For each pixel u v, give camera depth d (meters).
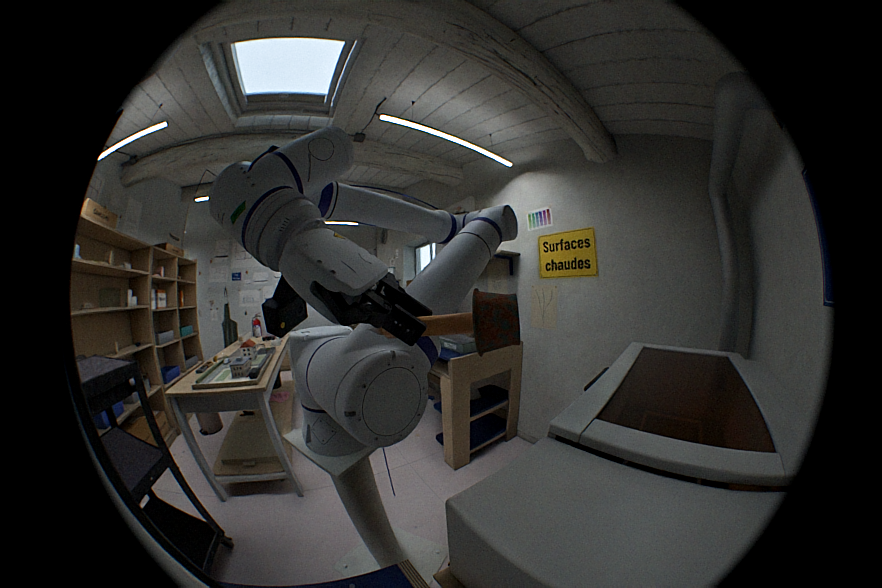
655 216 0.763
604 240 1.043
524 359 1.605
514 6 0.195
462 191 2.029
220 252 2.532
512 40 0.324
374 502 0.489
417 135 1.384
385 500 1.006
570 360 1.290
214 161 0.794
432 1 0.171
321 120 1.077
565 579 0.069
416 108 0.995
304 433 0.418
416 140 1.476
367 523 0.463
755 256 0.276
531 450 0.272
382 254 4.026
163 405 0.758
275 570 0.295
